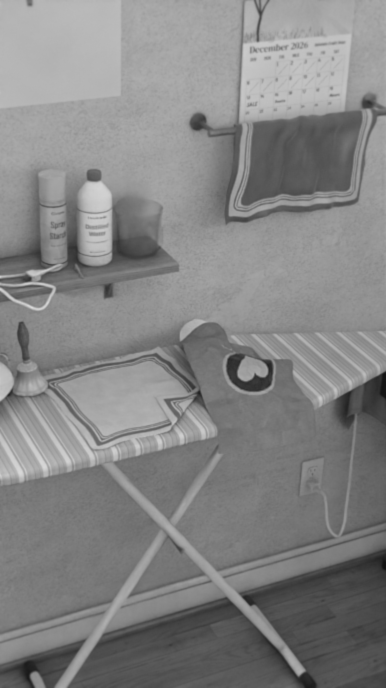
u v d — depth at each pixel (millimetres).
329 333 2789
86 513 2895
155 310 2703
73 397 2491
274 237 2757
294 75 2568
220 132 2453
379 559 3427
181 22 2400
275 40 2508
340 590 3300
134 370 2601
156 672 2995
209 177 2601
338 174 2633
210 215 2649
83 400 2479
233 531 3151
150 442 2351
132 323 2692
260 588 3271
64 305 2589
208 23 2427
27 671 2956
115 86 2400
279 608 3225
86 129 2417
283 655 3042
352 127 2590
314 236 2808
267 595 3271
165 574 3113
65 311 2598
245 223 2702
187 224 2633
